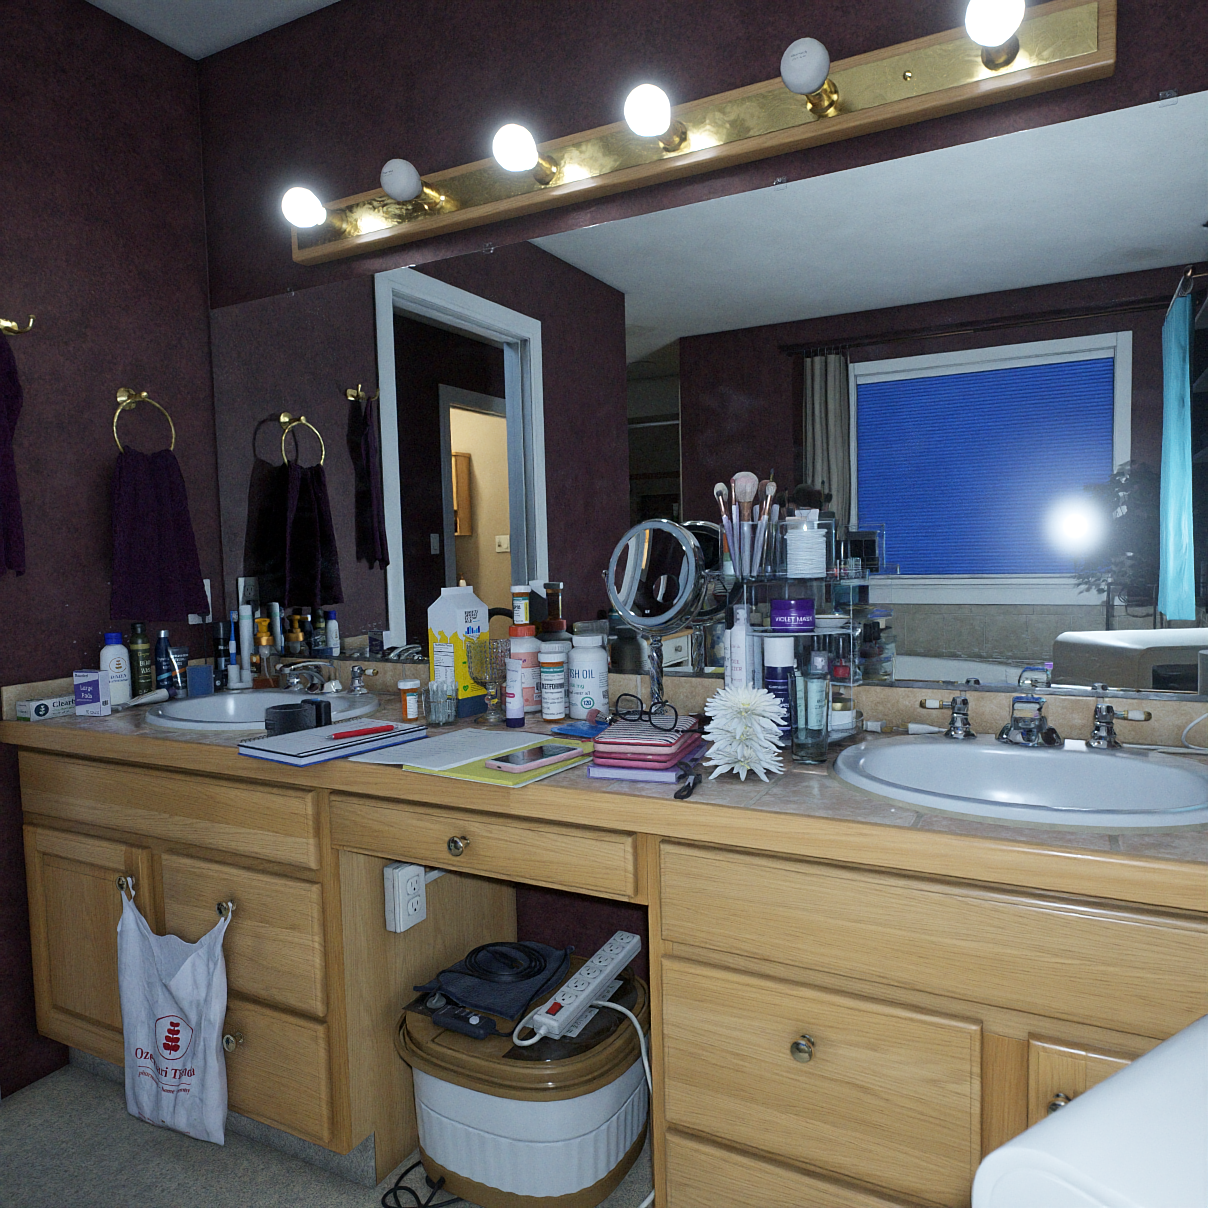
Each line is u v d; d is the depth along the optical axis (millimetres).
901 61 1471
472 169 1882
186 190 2295
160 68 2227
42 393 1978
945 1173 1051
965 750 1385
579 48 1803
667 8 1710
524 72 1866
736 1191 1180
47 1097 1917
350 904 1557
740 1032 1161
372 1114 1610
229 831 1603
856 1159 1100
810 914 1106
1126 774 1271
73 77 2033
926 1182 1062
